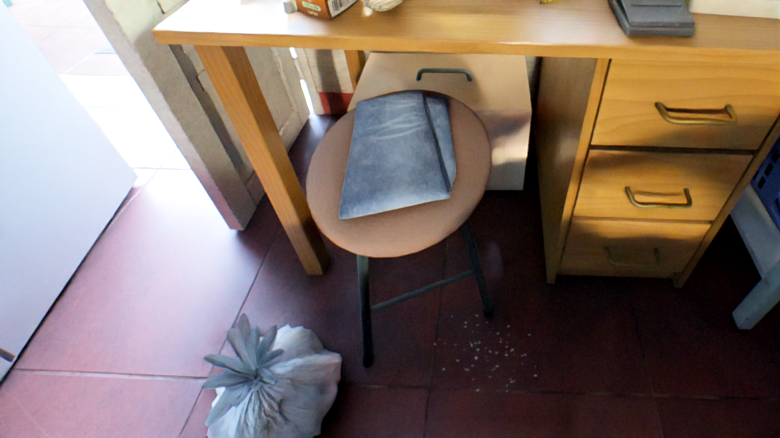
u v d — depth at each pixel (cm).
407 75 102.8
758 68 54.1
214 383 58.9
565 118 75.3
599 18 53.9
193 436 68.9
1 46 76.9
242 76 59.0
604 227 77.2
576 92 66.3
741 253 97.7
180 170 113.5
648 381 76.8
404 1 56.4
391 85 99.5
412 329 83.0
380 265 93.4
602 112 59.5
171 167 114.2
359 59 110.9
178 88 76.2
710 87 56.2
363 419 71.3
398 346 80.5
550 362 78.9
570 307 87.1
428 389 75.1
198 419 70.7
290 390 63.6
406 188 59.0
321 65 120.9
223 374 59.7
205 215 102.5
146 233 98.2
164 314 84.0
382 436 69.6
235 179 94.2
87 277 89.5
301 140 123.6
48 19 176.3
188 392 73.7
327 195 61.2
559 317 85.4
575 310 86.6
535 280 91.5
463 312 85.8
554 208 84.4
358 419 71.3
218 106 89.3
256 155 67.0
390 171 62.1
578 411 72.9
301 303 86.4
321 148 69.0
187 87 78.4
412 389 75.0
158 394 73.3
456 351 80.0
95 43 162.4
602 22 53.0
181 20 50.9
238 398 59.4
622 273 91.7
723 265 95.3
